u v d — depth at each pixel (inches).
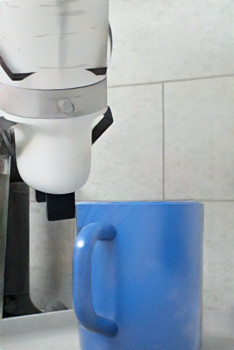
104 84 25.30
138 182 31.76
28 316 25.99
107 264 22.27
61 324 26.92
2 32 24.14
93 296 22.54
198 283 22.89
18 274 31.80
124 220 22.11
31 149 25.28
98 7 24.10
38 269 34.59
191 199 30.38
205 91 30.13
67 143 24.91
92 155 33.07
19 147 25.84
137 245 22.06
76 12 23.74
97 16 24.14
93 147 33.05
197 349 22.86
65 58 24.03
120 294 22.13
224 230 29.56
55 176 25.21
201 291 23.10
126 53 32.21
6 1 23.68
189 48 30.56
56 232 34.07
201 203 23.09
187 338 22.49
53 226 34.17
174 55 30.93
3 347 24.65
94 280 22.51
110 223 22.24
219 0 29.88
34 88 24.29
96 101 25.04
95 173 32.96
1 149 31.08
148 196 31.48
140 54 31.83
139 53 31.85
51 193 25.65
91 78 24.66
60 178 25.23
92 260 22.56
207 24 30.14
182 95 30.70
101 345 22.36
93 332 21.52
